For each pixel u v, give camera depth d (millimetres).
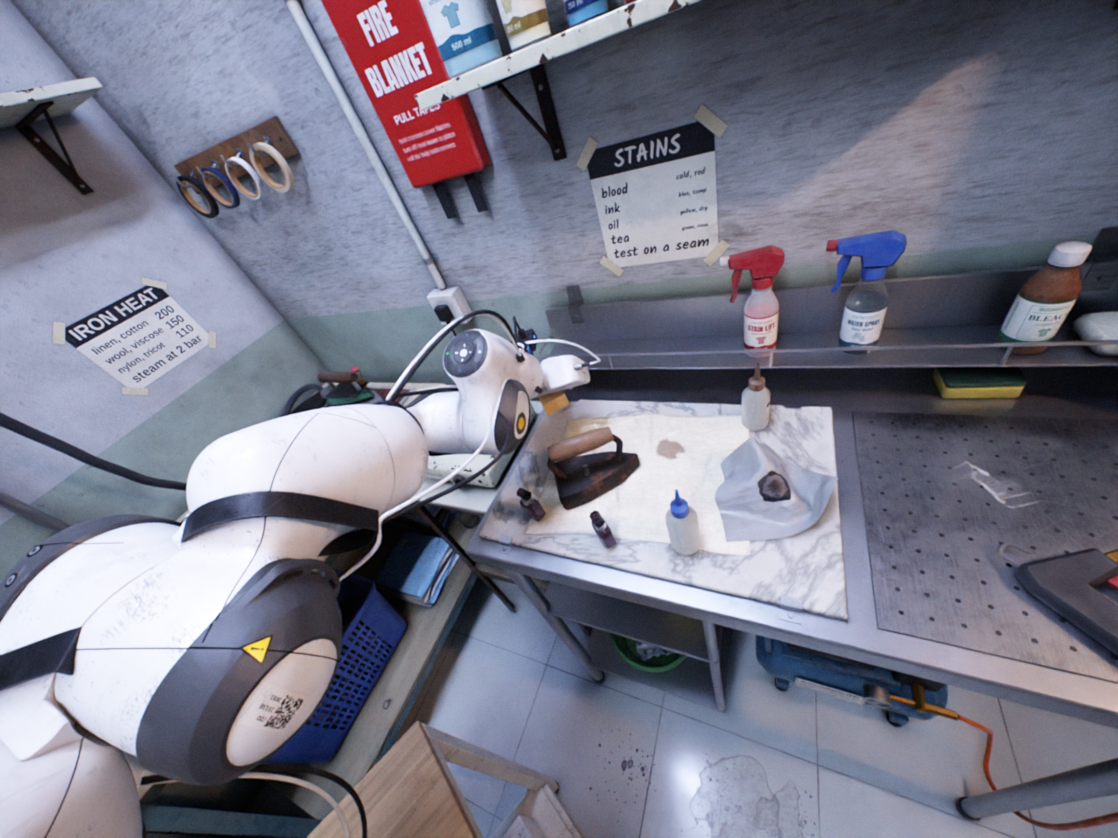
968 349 633
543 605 933
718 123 608
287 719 235
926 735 1035
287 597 249
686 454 733
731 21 530
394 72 678
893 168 578
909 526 551
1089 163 512
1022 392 644
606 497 717
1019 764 960
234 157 921
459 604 1402
